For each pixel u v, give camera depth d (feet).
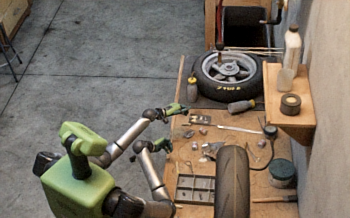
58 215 6.717
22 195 11.682
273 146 8.596
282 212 7.530
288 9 9.634
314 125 6.366
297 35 6.764
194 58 10.674
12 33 16.762
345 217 4.764
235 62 10.106
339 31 5.280
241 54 10.093
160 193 7.275
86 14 18.016
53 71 15.420
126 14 17.886
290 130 6.653
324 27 6.085
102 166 7.689
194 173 8.206
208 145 8.267
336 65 5.366
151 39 16.554
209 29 13.946
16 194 11.714
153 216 6.599
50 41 16.743
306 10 7.480
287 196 7.703
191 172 8.226
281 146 8.587
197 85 9.592
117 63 15.591
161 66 15.362
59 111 13.946
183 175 8.121
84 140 5.869
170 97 14.194
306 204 6.916
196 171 8.238
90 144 5.824
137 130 7.944
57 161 6.575
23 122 13.659
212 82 9.383
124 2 18.570
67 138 5.947
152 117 8.010
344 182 4.848
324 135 5.866
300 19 8.048
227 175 5.337
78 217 6.340
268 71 7.256
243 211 5.114
